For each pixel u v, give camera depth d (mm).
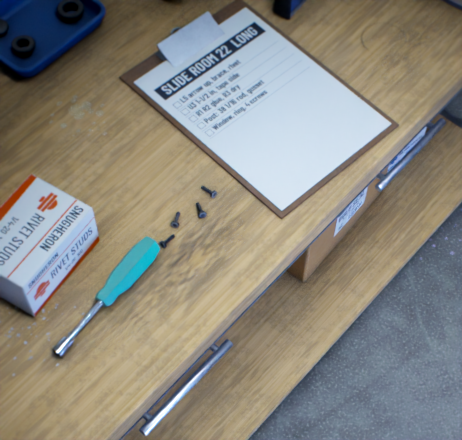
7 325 1109
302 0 1365
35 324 1112
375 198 2029
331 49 1340
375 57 1340
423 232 2010
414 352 2105
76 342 1106
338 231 1922
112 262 1158
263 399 1810
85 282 1143
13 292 1082
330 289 1930
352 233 1995
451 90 1335
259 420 1790
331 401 2037
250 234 1191
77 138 1238
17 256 1070
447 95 1334
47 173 1210
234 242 1184
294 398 2034
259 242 1187
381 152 1265
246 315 1889
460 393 2069
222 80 1294
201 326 1128
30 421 1058
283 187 1222
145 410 1104
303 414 2019
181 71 1296
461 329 2141
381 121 1283
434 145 2118
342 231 1952
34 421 1058
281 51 1326
